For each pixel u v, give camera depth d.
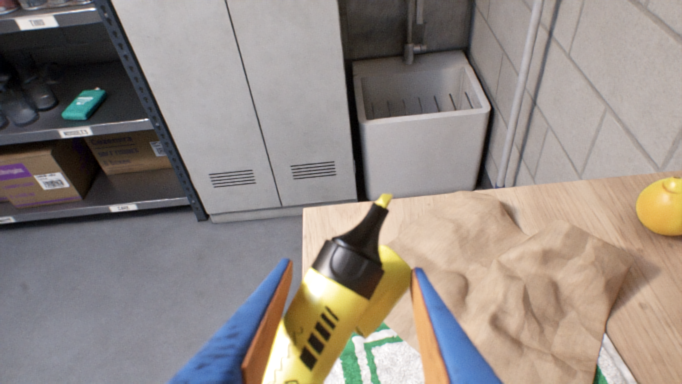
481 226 0.600
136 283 1.718
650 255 0.567
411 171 1.790
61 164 1.737
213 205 1.792
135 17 1.256
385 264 0.204
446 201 0.632
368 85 1.864
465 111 1.620
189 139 1.559
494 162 1.715
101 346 1.548
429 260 0.587
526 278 0.519
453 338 0.138
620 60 0.874
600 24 0.929
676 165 0.752
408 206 0.659
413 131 1.649
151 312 1.624
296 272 1.689
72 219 1.987
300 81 1.424
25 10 1.314
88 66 1.850
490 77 1.660
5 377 1.500
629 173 0.882
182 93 1.432
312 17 1.283
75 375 1.483
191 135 1.548
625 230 0.596
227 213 1.854
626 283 0.543
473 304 0.530
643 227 0.597
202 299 1.643
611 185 0.652
